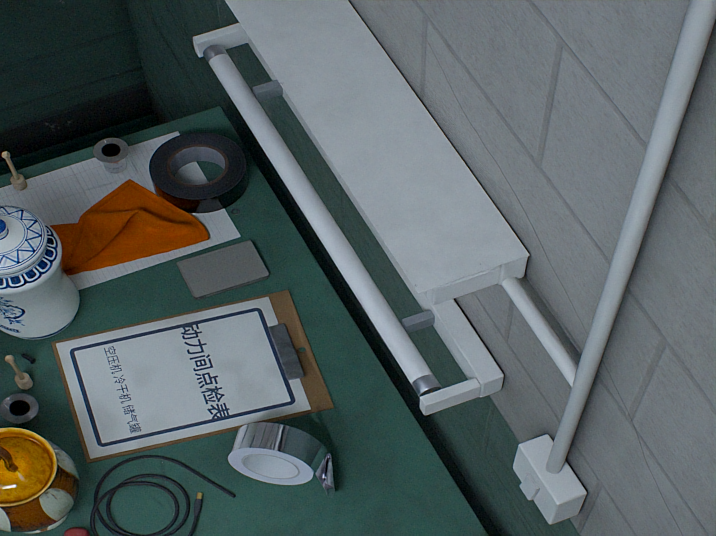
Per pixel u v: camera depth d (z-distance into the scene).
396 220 1.466
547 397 1.623
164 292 2.323
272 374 2.247
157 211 2.391
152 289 2.325
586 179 1.225
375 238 2.021
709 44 0.926
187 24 2.564
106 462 2.185
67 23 3.092
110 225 2.357
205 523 2.137
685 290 1.143
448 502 2.148
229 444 2.197
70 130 3.441
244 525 2.135
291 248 2.358
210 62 1.982
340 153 1.505
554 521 1.701
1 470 1.973
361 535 2.126
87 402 2.228
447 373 2.003
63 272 2.225
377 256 2.060
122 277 2.337
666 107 0.962
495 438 1.926
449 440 2.190
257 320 2.292
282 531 2.130
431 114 1.530
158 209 2.392
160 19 2.799
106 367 2.256
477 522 2.132
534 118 1.268
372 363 2.258
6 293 2.092
